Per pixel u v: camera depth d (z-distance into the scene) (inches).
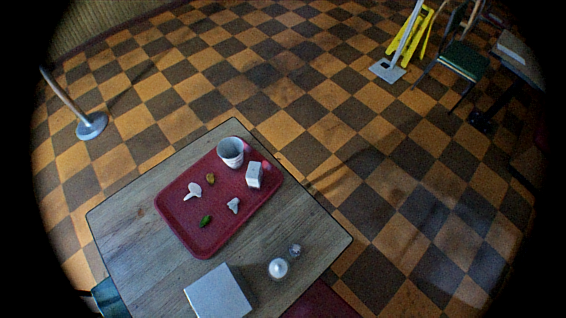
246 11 114.99
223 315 19.07
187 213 30.39
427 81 90.36
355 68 92.61
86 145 68.97
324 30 107.06
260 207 31.35
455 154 71.63
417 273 52.51
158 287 25.31
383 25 112.30
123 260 26.62
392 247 55.97
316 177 65.94
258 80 86.92
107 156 67.15
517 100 87.86
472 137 75.69
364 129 75.88
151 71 88.61
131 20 106.04
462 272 52.26
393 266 53.48
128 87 83.57
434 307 48.09
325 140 73.00
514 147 74.01
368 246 56.07
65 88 83.34
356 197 63.04
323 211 31.32
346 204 61.89
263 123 75.92
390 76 90.19
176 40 100.26
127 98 80.47
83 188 60.97
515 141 75.52
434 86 88.94
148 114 76.60
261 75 88.48
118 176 63.71
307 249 28.61
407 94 85.64
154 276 25.95
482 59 71.39
